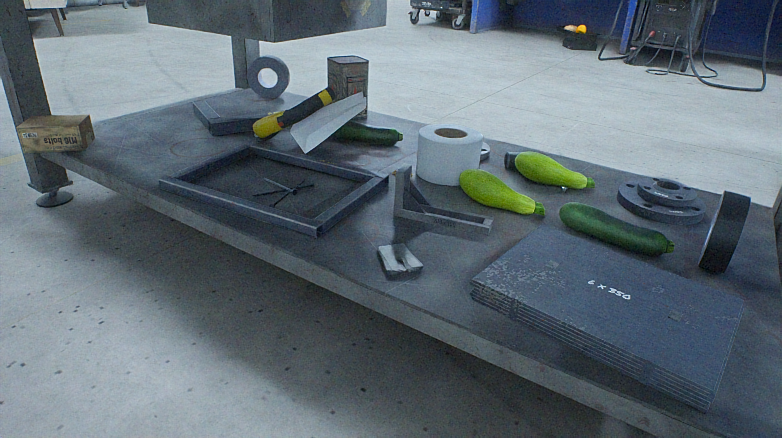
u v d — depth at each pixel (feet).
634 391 2.128
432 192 3.831
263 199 3.599
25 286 3.628
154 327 3.316
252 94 6.117
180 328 3.322
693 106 9.399
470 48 13.951
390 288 2.719
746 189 5.895
